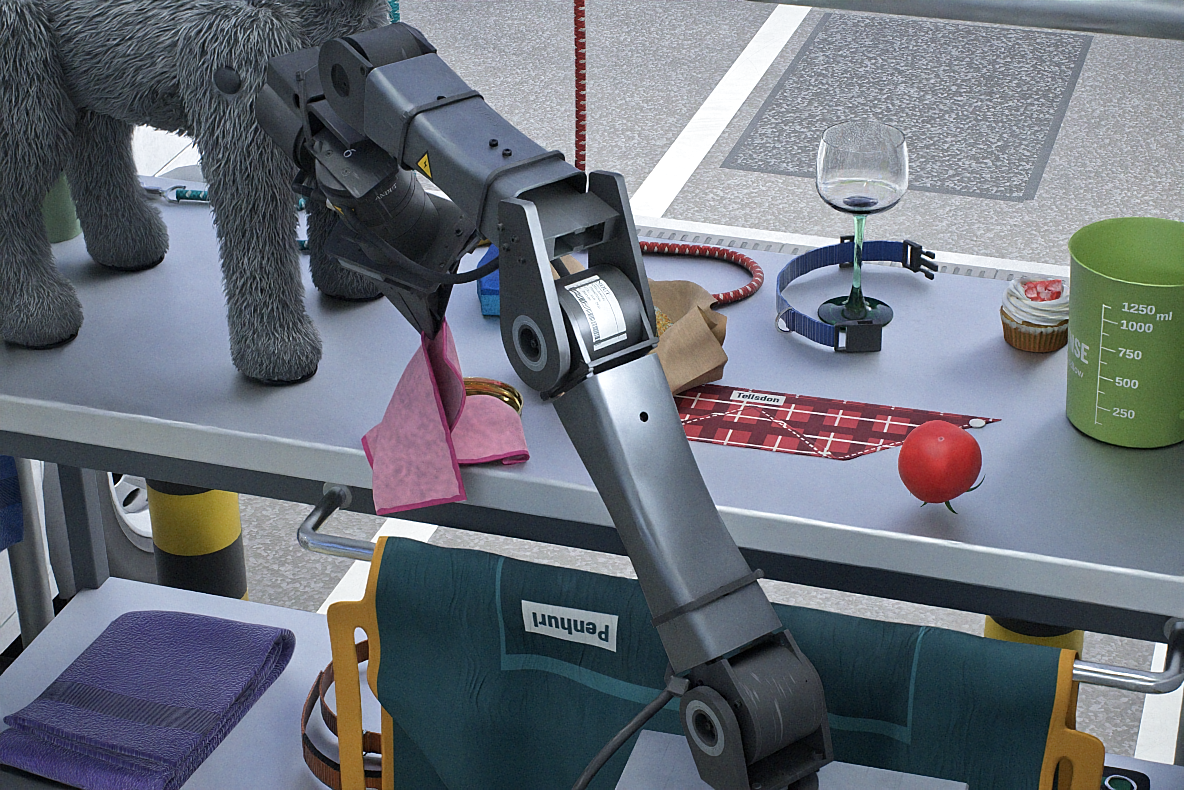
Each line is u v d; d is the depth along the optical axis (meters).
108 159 2.080
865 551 1.721
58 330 1.979
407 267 1.601
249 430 1.858
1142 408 1.789
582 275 1.449
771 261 2.125
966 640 1.660
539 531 1.837
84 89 1.894
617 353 1.429
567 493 1.781
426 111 1.495
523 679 1.803
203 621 2.431
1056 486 1.764
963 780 1.701
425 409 1.776
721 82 6.274
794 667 1.420
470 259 2.138
